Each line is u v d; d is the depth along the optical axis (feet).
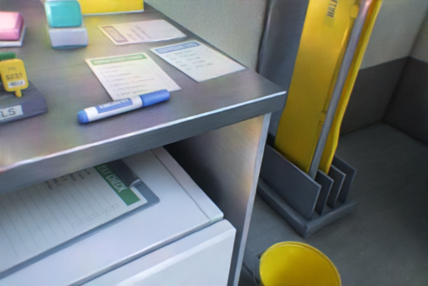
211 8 4.086
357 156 6.704
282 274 4.271
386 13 5.927
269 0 4.419
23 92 1.616
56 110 1.670
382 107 7.490
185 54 2.275
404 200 5.856
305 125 4.800
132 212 2.437
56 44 2.169
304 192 5.002
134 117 1.675
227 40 4.436
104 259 2.152
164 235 2.321
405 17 6.278
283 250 4.092
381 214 5.564
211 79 2.047
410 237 5.249
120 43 2.328
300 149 4.995
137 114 1.697
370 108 7.242
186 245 2.272
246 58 4.757
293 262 4.182
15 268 2.056
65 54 2.148
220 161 2.690
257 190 5.669
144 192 2.595
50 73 1.947
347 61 4.015
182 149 3.165
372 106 7.244
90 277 2.088
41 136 1.507
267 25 4.552
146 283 2.139
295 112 4.886
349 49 3.946
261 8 4.475
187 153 3.105
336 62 4.157
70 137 1.517
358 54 4.174
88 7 2.683
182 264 2.248
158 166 2.853
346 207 5.307
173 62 2.167
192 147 3.000
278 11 4.516
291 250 4.105
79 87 1.854
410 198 5.906
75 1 2.114
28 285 1.996
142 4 2.864
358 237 5.165
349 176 5.197
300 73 4.635
